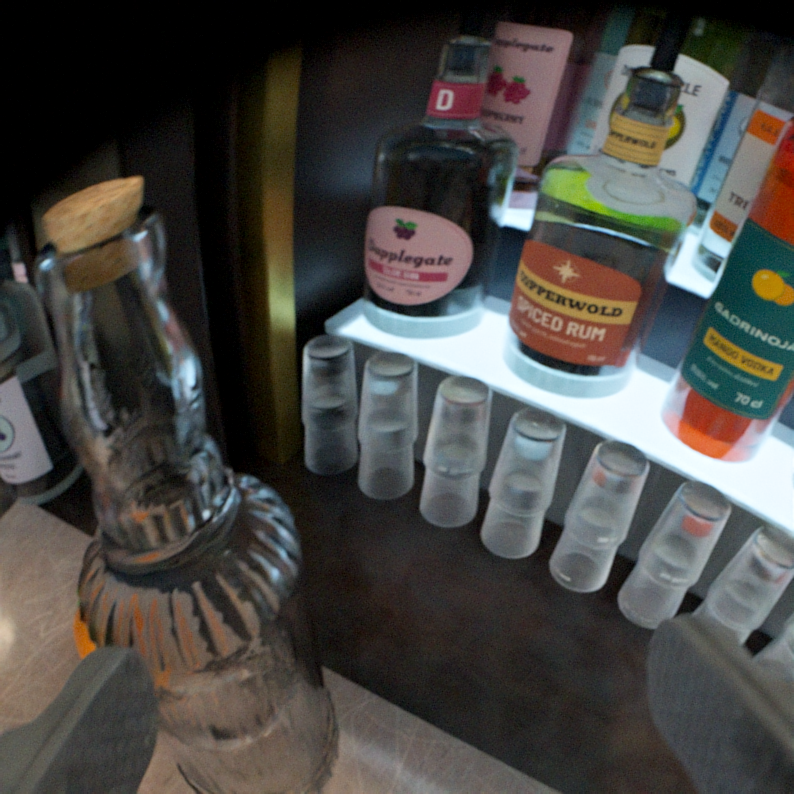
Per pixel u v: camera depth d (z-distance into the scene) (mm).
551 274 302
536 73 249
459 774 382
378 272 336
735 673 110
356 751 375
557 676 420
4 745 78
